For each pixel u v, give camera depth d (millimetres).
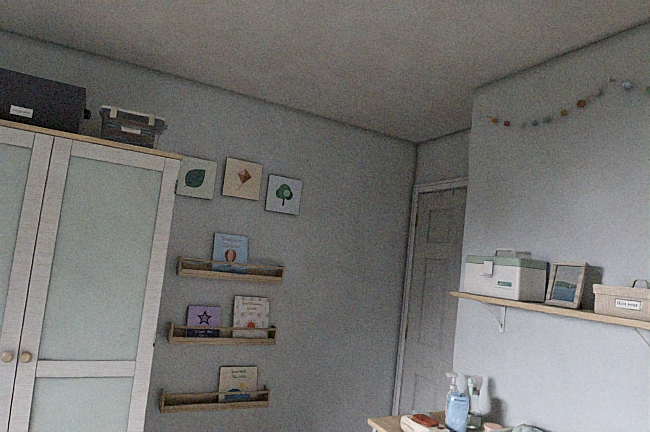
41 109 1621
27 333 1486
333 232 2738
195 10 1628
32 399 1491
